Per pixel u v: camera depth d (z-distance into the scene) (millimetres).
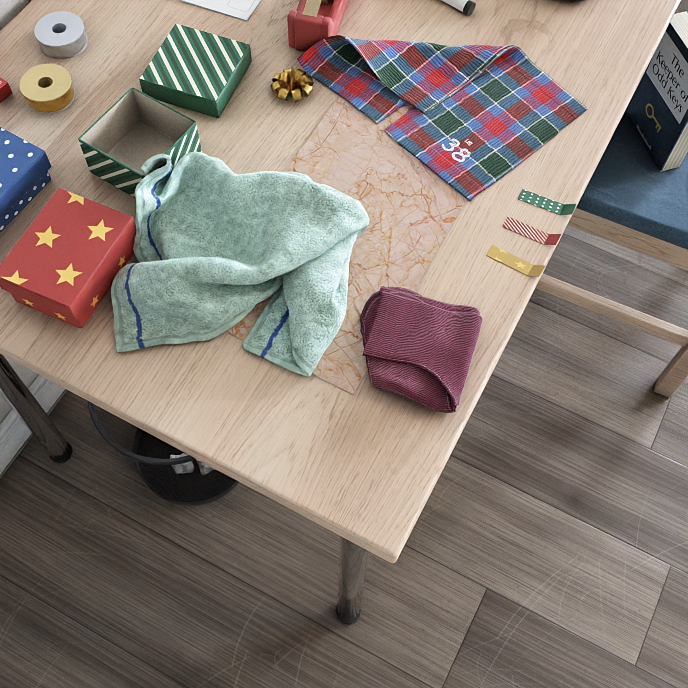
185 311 878
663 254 1367
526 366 1714
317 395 866
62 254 874
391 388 851
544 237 960
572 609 1496
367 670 1443
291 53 1085
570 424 1657
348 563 1113
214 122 1030
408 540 1546
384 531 803
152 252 937
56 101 1018
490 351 893
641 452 1634
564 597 1505
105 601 1487
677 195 1341
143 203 900
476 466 1614
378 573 1518
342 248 911
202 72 1028
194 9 1118
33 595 1490
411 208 975
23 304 908
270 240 888
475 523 1563
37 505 1564
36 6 1115
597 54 1094
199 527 1550
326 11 1092
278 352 881
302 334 869
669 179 1355
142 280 873
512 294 926
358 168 1000
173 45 1048
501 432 1647
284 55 1083
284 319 900
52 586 1497
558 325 1759
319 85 1060
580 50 1097
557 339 1744
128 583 1502
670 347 1740
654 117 1336
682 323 1767
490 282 932
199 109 1030
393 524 806
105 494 1576
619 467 1619
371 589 1505
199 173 949
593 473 1612
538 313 1771
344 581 1212
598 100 1058
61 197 907
